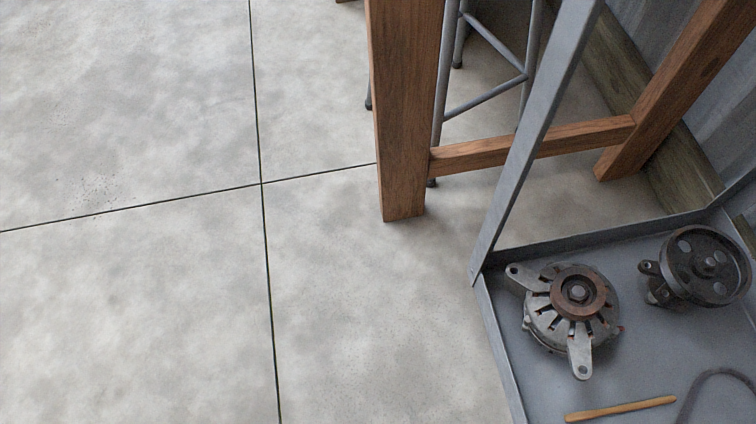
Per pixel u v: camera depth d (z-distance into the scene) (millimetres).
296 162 1059
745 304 740
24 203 1032
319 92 1161
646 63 992
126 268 945
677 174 901
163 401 817
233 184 1036
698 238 684
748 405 671
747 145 766
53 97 1190
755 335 721
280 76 1192
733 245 660
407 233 963
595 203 982
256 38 1266
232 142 1094
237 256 951
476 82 1159
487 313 717
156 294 916
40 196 1039
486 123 1095
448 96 1140
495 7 1296
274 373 836
